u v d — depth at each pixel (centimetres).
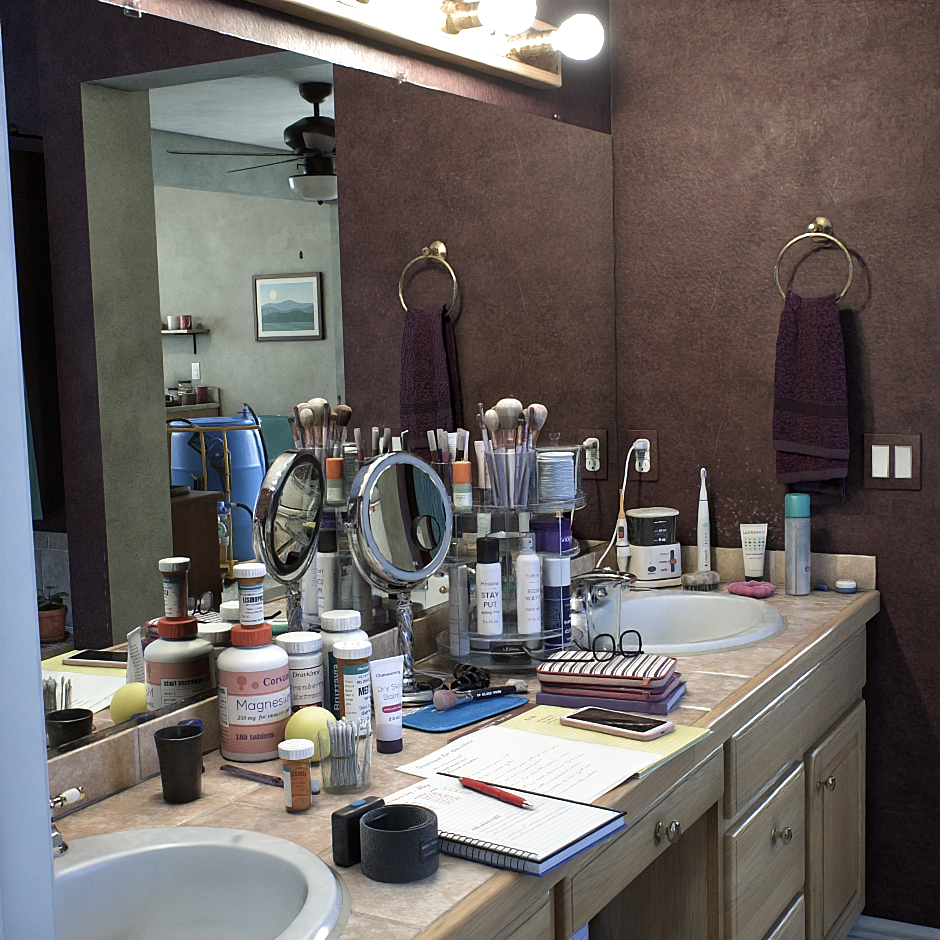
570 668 208.9
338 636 200.2
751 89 291.7
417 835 144.8
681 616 283.1
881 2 276.9
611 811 158.0
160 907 152.2
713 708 206.7
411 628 216.7
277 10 201.8
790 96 287.9
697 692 215.3
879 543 289.0
